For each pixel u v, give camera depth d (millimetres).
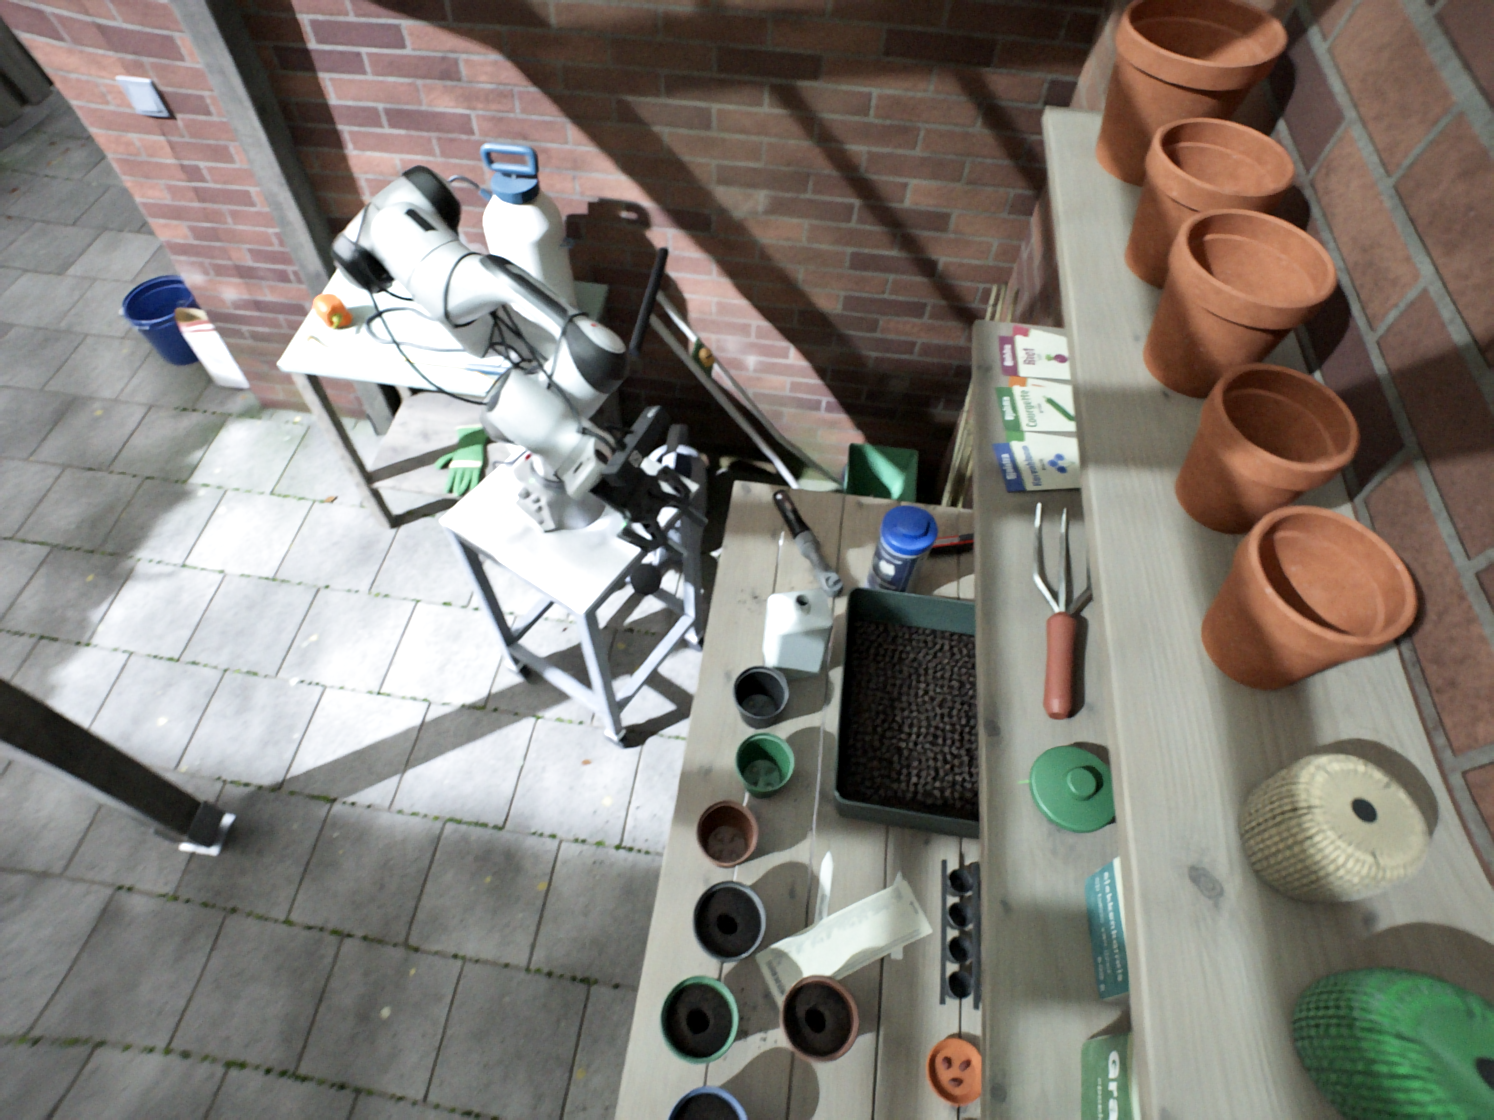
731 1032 1052
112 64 1900
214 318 2548
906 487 2431
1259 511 599
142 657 2350
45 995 1881
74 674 2318
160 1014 1855
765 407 2488
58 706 2264
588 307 2142
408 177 1267
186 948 1932
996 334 1221
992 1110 693
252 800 2131
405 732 2236
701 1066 1094
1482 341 552
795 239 2004
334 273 2241
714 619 1465
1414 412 598
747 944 1112
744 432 2594
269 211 2180
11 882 2012
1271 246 677
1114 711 556
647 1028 1118
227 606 2446
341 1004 1874
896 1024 1123
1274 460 550
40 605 2440
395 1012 1867
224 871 2031
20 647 2363
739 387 2088
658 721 2257
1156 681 565
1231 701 557
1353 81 732
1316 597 558
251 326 2553
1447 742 532
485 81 1802
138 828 2084
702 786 1300
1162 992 459
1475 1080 383
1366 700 558
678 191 1949
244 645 2376
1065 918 780
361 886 2018
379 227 1189
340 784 2157
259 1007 1866
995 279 2011
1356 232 692
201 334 2728
